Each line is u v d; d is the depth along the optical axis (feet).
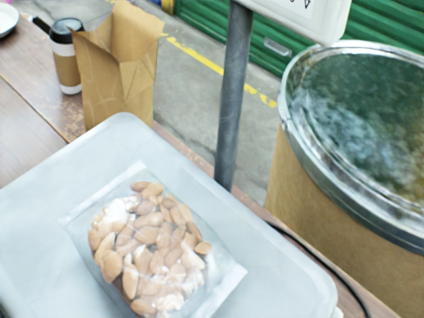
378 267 2.344
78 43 2.030
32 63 2.753
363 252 2.364
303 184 2.616
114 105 2.057
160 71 8.692
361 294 1.779
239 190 2.137
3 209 1.393
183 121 7.576
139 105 2.118
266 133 7.600
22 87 2.553
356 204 2.255
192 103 8.007
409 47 7.145
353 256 2.415
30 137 2.244
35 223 1.367
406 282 2.306
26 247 1.299
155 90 8.178
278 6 1.168
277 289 1.293
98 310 1.180
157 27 2.097
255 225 1.462
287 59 8.827
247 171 6.822
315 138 2.611
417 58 3.596
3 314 1.192
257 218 1.484
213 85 8.540
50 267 1.259
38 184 1.488
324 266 1.860
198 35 10.031
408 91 3.154
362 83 3.162
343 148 2.570
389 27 7.248
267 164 7.000
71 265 1.272
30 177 1.502
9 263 1.253
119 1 2.228
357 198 2.262
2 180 2.007
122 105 2.017
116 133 1.733
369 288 2.429
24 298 1.180
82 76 2.147
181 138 7.229
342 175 2.424
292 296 1.282
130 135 1.734
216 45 9.775
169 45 9.522
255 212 2.042
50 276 1.238
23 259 1.268
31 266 1.254
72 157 1.604
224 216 1.479
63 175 1.532
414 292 2.319
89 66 2.057
